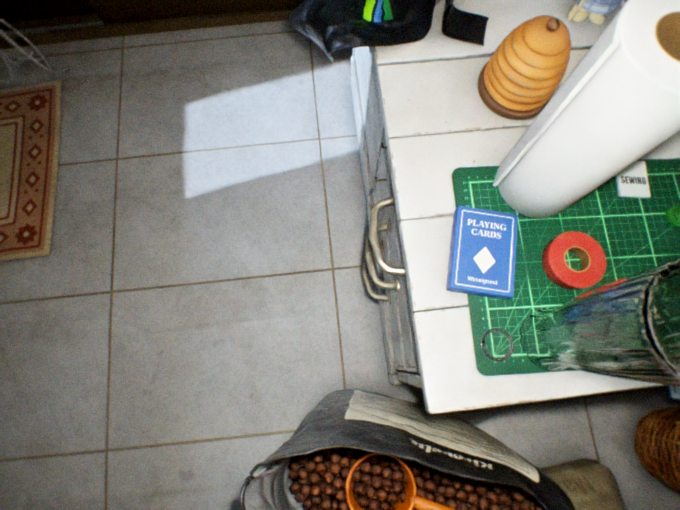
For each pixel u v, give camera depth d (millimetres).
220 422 848
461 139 503
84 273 929
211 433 842
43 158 999
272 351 885
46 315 904
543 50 426
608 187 484
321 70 1067
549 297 451
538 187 414
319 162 999
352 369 875
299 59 1076
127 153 1006
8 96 1045
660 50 261
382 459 472
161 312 906
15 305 910
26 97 1044
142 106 1040
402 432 433
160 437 840
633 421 847
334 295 917
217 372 873
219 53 1081
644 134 295
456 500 480
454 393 427
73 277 926
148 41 1092
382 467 489
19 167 993
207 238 950
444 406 424
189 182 986
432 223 475
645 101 269
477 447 474
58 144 1009
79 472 823
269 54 1080
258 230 955
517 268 459
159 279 925
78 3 1066
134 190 981
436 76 526
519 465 468
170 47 1087
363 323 900
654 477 819
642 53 260
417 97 518
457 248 444
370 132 804
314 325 899
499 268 439
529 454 831
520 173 426
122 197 976
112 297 917
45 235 948
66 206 970
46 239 945
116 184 987
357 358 881
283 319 902
